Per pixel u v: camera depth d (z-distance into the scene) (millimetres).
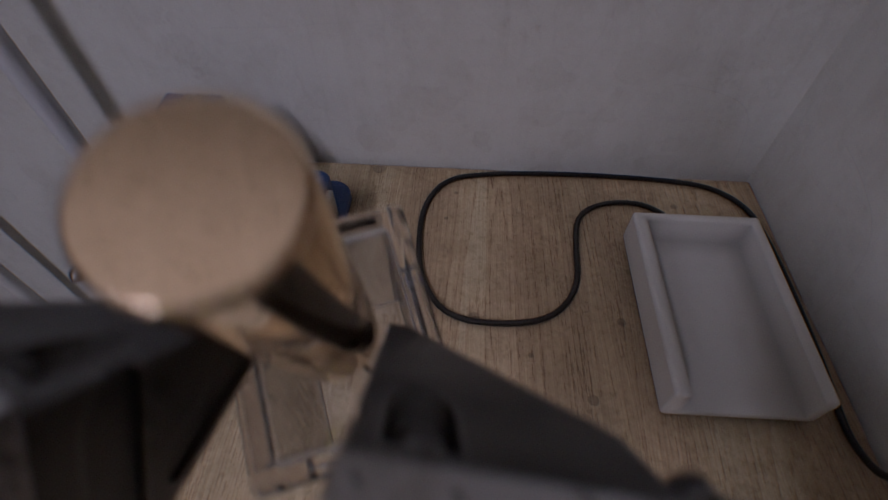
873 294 380
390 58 465
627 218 510
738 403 376
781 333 402
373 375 63
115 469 52
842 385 400
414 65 469
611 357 412
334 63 472
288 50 464
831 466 360
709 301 433
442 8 424
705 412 371
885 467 362
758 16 415
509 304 443
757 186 541
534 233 496
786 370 393
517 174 544
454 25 436
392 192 530
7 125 556
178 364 61
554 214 512
